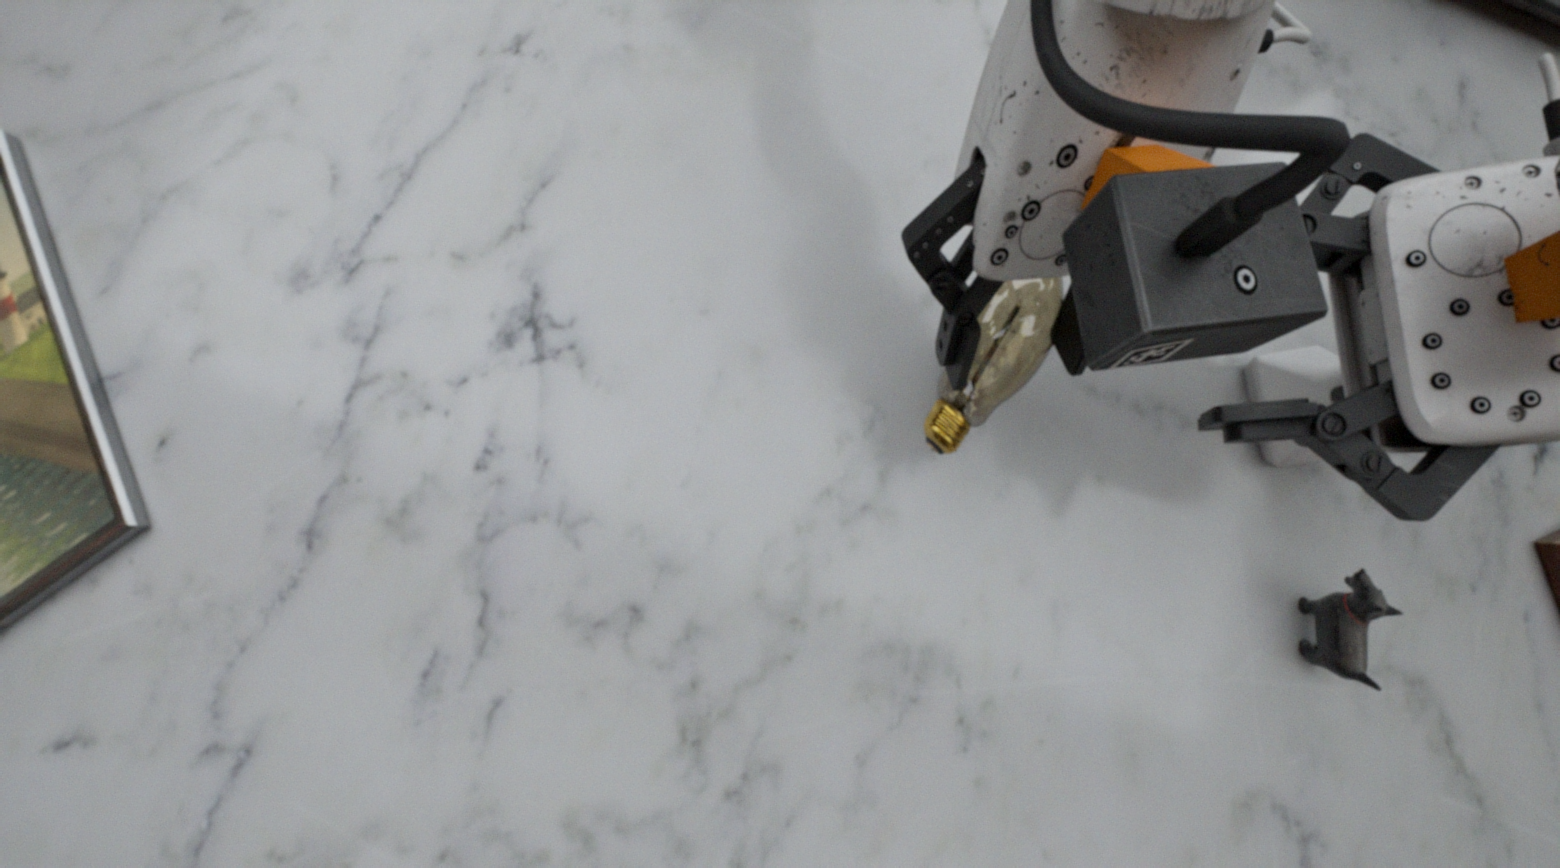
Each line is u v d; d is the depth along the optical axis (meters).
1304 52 0.426
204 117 0.368
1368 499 0.379
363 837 0.316
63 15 0.372
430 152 0.374
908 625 0.350
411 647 0.331
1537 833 0.355
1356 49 0.430
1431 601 0.372
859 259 0.381
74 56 0.369
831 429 0.364
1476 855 0.351
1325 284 0.400
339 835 0.316
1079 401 0.377
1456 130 0.425
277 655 0.326
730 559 0.349
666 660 0.339
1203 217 0.148
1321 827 0.348
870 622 0.349
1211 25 0.168
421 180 0.371
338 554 0.336
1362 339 0.250
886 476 0.362
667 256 0.374
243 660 0.325
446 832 0.319
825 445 0.362
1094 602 0.359
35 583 0.313
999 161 0.203
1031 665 0.351
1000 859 0.334
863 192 0.388
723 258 0.376
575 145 0.381
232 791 0.315
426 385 0.353
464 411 0.352
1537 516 0.385
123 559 0.328
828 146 0.391
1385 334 0.223
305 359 0.351
